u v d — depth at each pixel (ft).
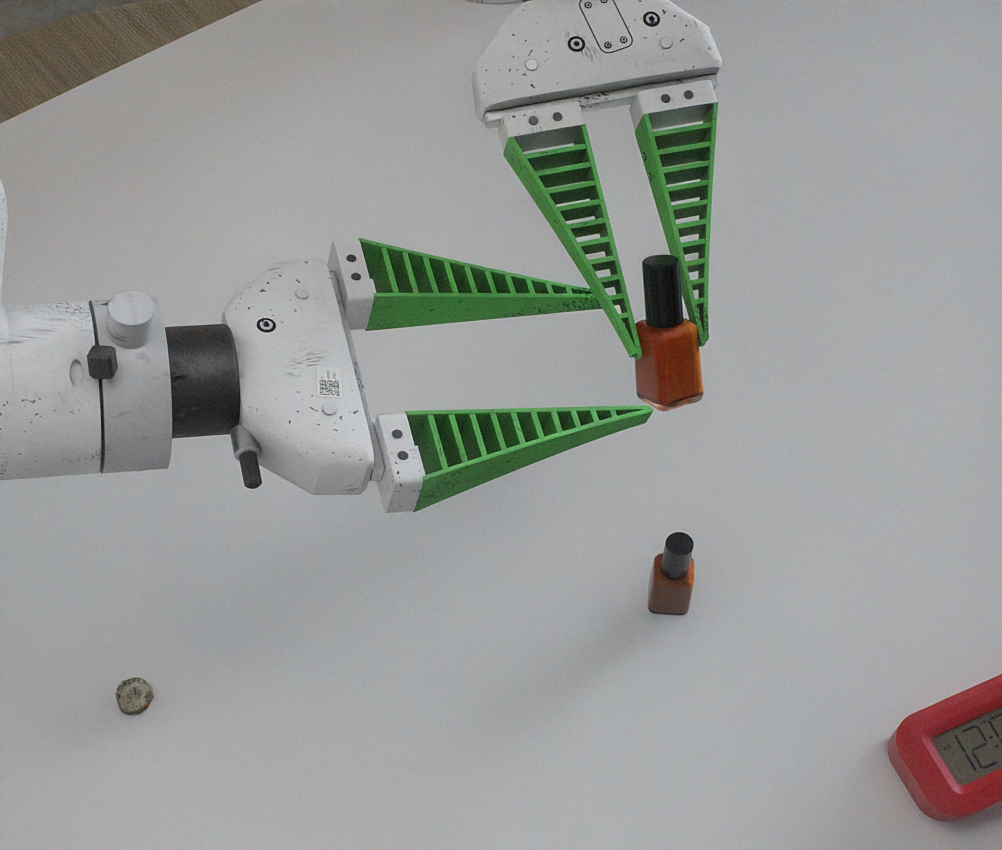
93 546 3.389
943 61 4.308
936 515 3.455
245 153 4.068
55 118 4.143
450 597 3.329
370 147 4.082
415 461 2.200
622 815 3.053
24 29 7.903
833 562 3.385
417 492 2.205
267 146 4.083
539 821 3.045
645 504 3.466
